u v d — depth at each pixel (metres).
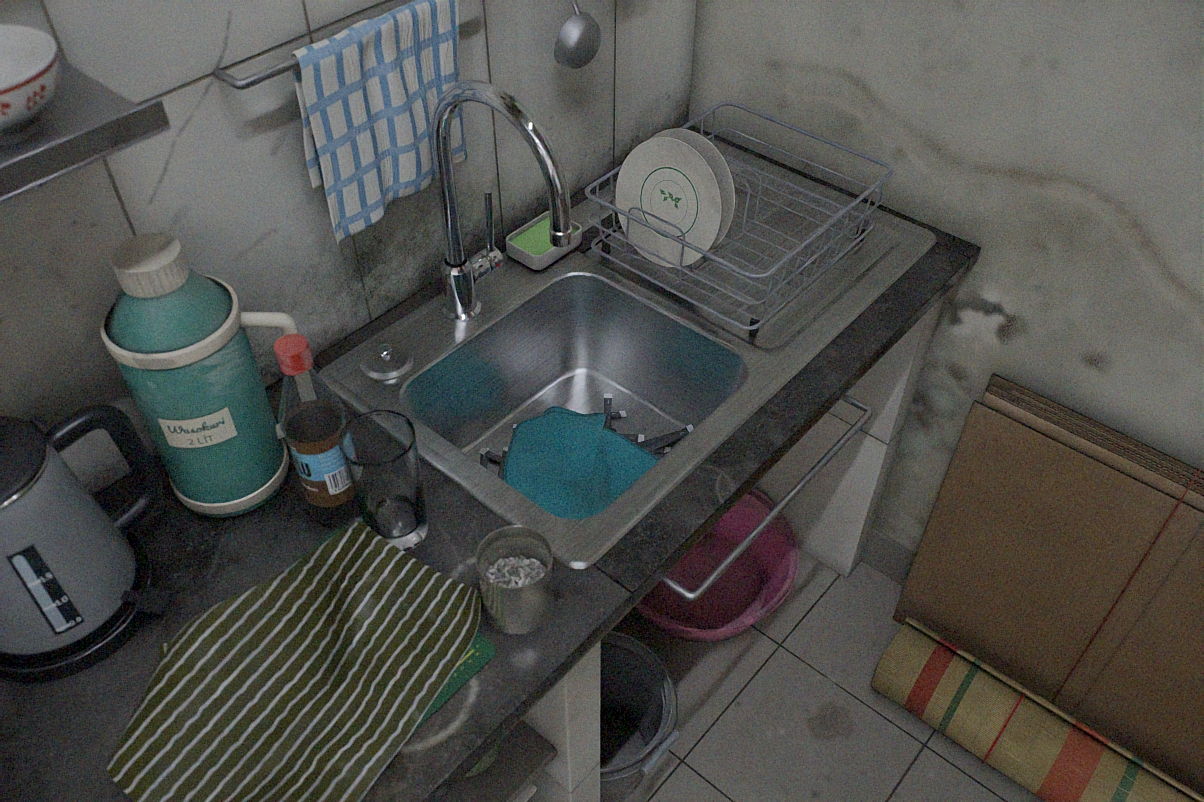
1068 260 1.384
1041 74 1.271
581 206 1.525
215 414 0.998
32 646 0.941
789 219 1.514
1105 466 1.426
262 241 1.138
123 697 0.952
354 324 1.317
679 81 1.631
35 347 0.987
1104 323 1.399
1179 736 1.617
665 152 1.328
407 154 1.167
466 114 1.292
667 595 1.976
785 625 1.931
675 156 1.321
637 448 1.381
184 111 0.989
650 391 1.454
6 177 0.711
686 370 1.379
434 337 1.314
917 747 1.756
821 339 1.308
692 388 1.389
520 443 1.400
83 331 1.019
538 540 0.995
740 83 1.596
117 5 0.892
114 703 0.948
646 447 1.384
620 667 1.713
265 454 1.082
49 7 0.850
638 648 1.661
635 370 1.453
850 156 1.531
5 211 0.902
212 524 1.099
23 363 0.985
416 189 1.215
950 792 1.699
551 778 1.311
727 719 1.794
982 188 1.412
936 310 1.550
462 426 1.382
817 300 1.378
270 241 1.147
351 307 1.298
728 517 2.058
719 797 1.693
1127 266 1.332
